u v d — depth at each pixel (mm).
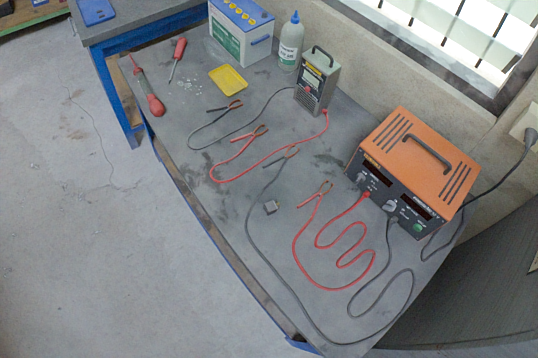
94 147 1555
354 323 444
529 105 502
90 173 1420
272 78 1078
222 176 771
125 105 1591
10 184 1283
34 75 1964
